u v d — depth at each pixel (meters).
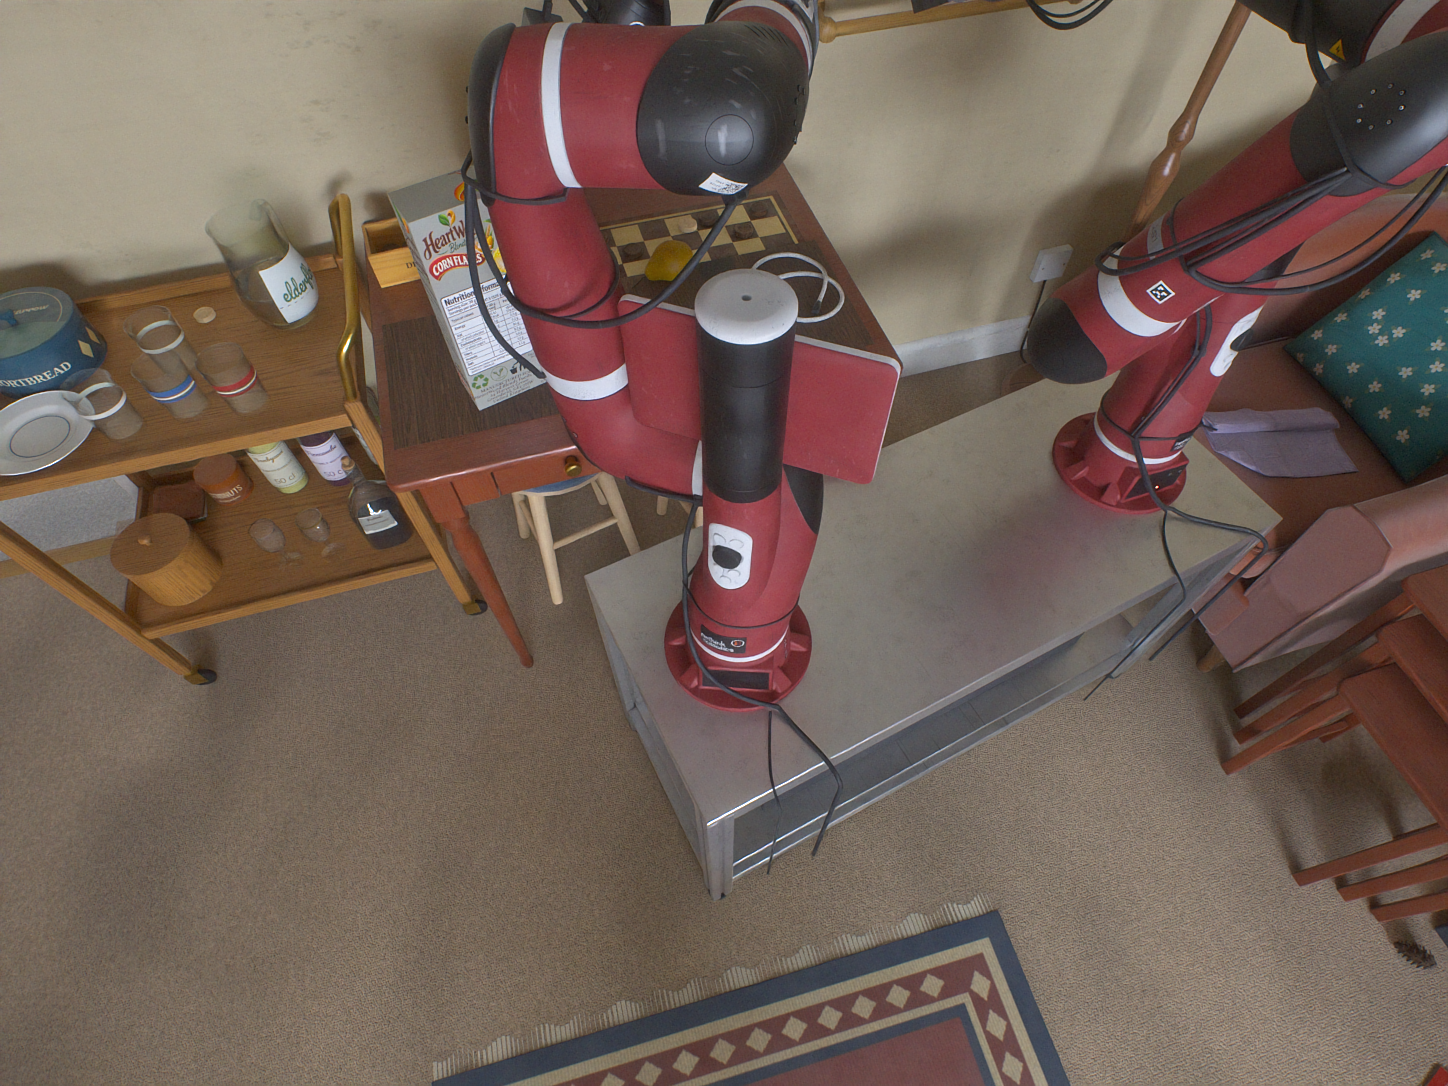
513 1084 1.347
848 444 0.739
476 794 1.616
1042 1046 1.374
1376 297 1.503
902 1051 1.371
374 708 1.716
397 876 1.531
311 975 1.440
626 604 1.168
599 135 0.537
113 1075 1.359
